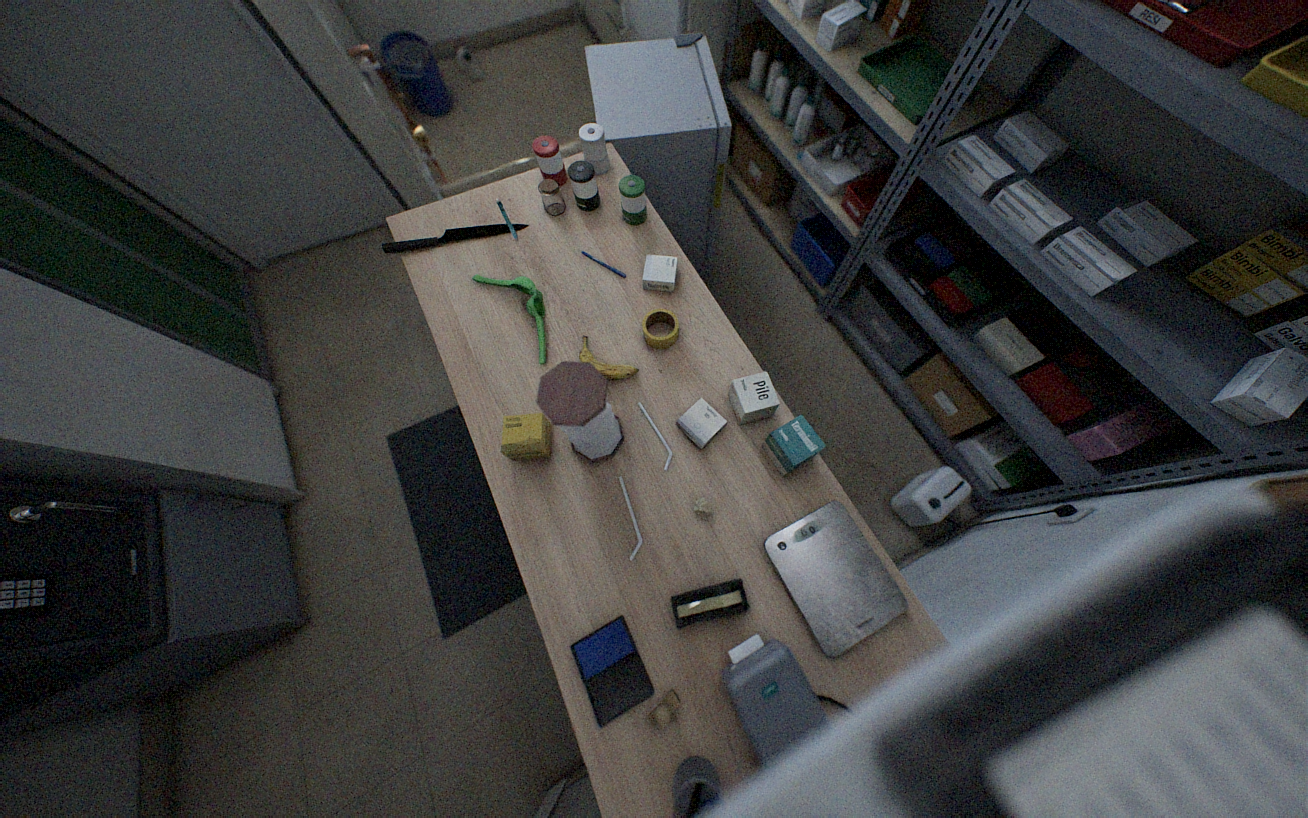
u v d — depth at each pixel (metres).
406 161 2.155
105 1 1.495
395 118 2.349
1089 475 1.396
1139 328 1.132
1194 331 1.128
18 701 1.158
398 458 1.903
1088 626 0.272
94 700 1.342
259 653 1.642
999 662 0.282
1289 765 0.272
